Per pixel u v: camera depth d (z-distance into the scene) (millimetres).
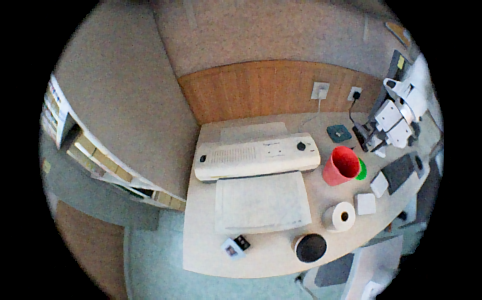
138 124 209
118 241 566
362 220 201
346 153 280
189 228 286
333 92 426
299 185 297
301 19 214
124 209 583
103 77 96
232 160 325
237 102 489
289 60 341
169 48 282
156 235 824
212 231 279
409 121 75
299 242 166
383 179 229
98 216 319
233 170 313
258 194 302
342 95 428
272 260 210
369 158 317
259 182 322
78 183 235
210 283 539
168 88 326
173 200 513
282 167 303
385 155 279
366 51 222
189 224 294
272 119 518
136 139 202
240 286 518
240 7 200
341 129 426
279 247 230
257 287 499
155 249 720
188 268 203
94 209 307
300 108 512
